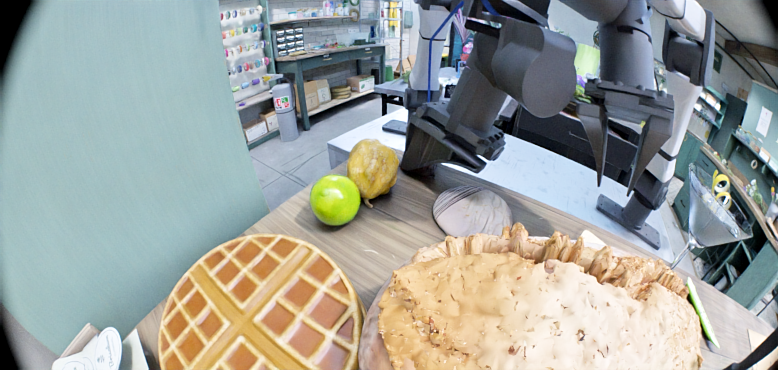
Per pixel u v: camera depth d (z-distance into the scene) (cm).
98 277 10.0
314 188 22.7
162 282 17.9
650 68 10.1
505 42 16.0
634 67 10.9
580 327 7.0
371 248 23.7
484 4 15.4
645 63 10.1
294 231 25.0
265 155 219.8
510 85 16.2
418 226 26.1
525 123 113.2
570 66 13.4
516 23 14.5
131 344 8.7
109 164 10.4
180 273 20.2
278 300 14.8
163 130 14.9
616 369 5.3
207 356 10.6
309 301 15.0
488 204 26.6
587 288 8.2
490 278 9.9
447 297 9.5
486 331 8.0
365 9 313.5
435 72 47.9
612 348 5.9
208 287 15.0
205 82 16.9
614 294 7.8
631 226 35.5
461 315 8.8
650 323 6.0
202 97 17.3
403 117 74.1
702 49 8.9
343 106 329.7
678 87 16.5
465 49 191.6
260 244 18.5
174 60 13.0
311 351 12.4
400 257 22.9
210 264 16.5
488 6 15.5
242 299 14.6
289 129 235.8
